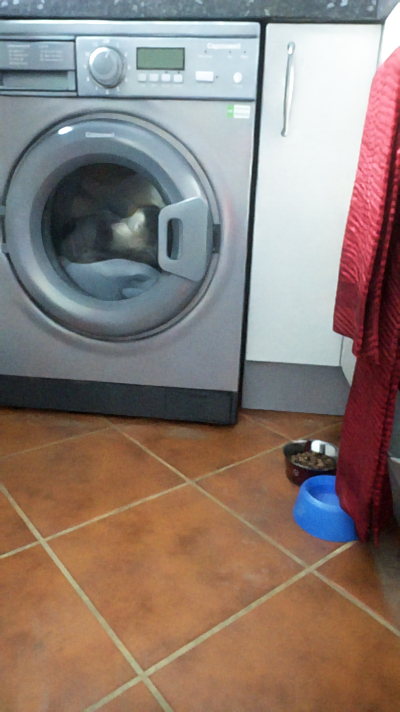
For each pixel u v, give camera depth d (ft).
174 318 3.790
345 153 3.558
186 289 3.540
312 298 3.887
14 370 4.033
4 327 3.930
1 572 2.450
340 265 2.397
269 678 1.967
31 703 1.837
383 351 2.131
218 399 3.932
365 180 2.165
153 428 3.984
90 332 3.736
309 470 3.172
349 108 3.470
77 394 4.048
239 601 2.333
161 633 2.149
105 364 3.934
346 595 2.399
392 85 1.808
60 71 3.398
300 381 4.268
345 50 3.370
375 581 2.485
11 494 3.068
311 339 3.985
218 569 2.525
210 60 3.207
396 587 2.451
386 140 1.847
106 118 3.343
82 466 3.404
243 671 1.992
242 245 3.550
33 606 2.260
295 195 3.676
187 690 1.908
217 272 3.604
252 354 4.073
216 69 3.219
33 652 2.037
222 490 3.194
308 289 3.870
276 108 3.518
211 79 3.227
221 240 3.540
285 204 3.702
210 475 3.358
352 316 2.295
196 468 3.435
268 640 2.134
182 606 2.292
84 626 2.167
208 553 2.634
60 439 3.757
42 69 3.332
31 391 4.084
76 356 3.939
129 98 3.350
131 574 2.470
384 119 1.876
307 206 3.690
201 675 1.969
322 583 2.459
